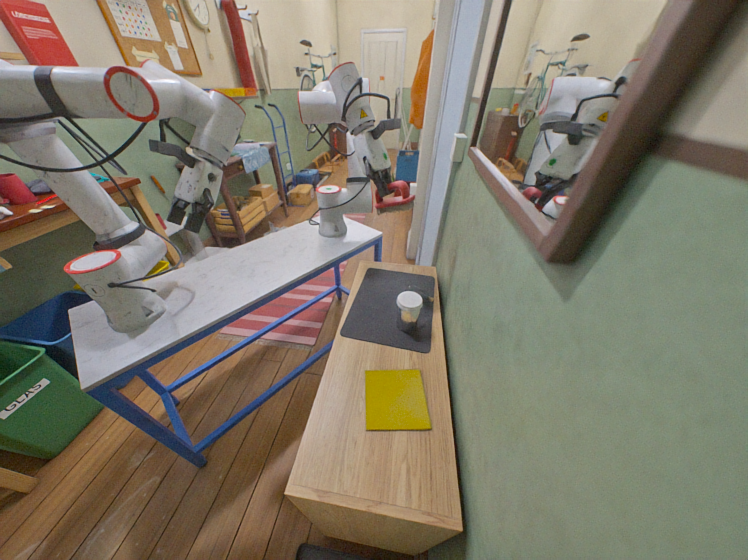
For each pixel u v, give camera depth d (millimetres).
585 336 219
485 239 507
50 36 1148
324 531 795
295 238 1200
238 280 940
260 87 2805
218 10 2130
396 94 3378
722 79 139
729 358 125
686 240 149
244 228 2237
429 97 1537
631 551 162
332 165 4464
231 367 1414
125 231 732
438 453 515
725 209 132
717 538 122
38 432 1002
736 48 135
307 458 508
